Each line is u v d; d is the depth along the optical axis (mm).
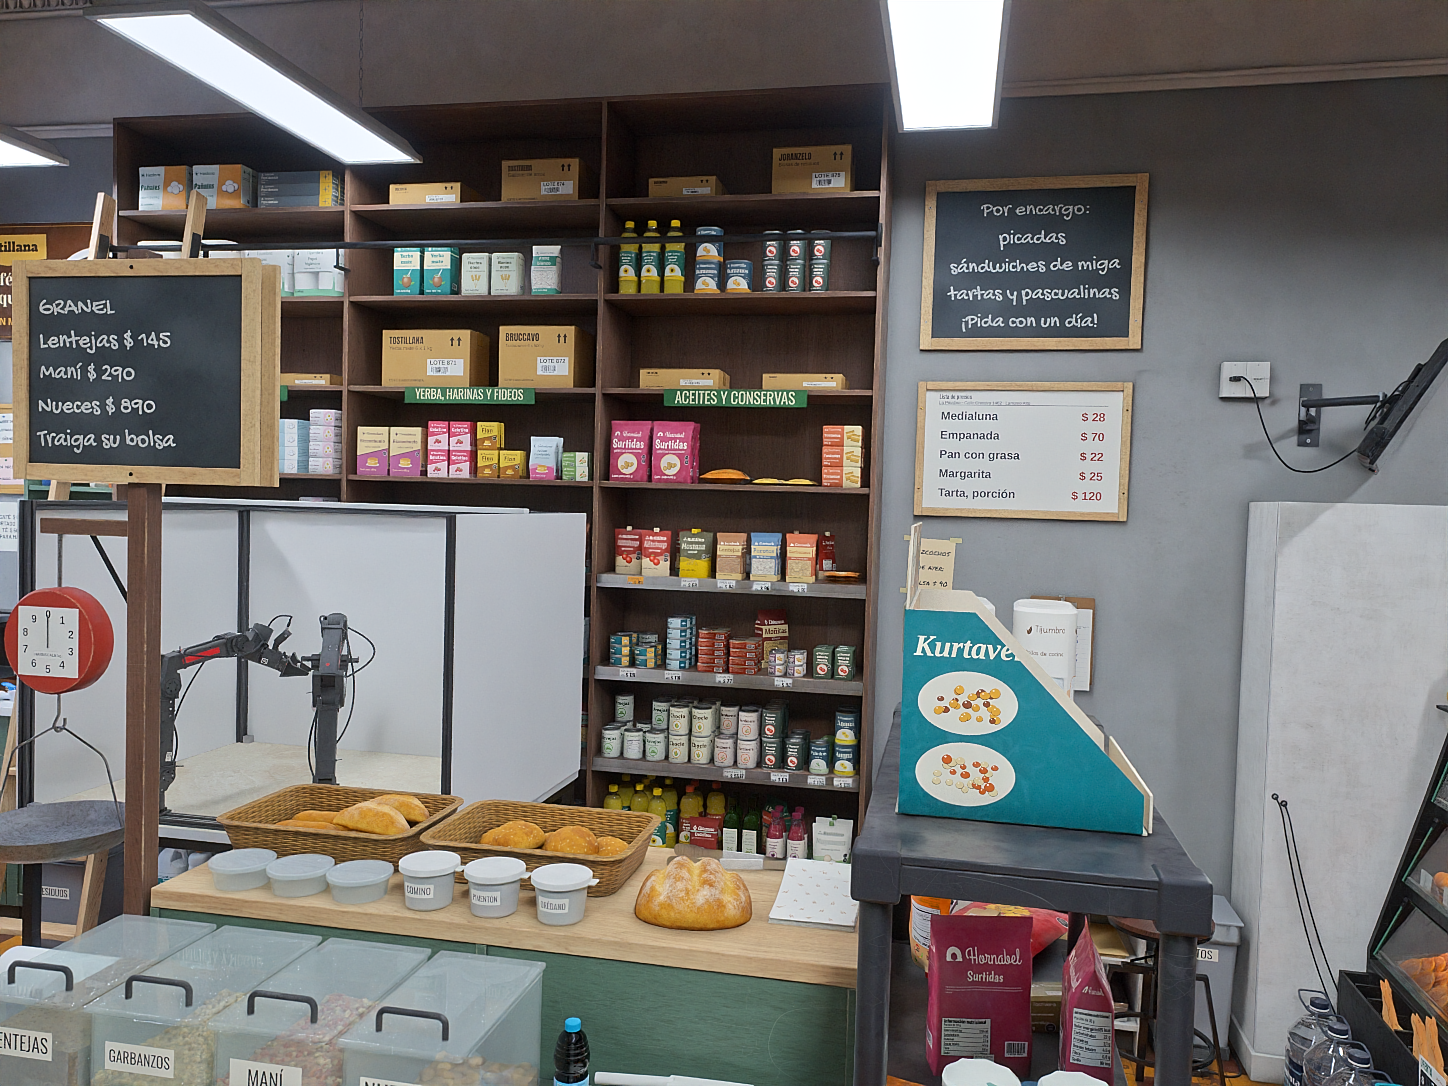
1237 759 3818
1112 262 3848
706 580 3823
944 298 3970
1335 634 3415
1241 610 3809
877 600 4019
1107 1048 1451
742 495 4143
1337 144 3698
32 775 3186
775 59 4075
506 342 4000
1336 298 3714
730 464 4149
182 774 3635
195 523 3850
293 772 3697
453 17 4330
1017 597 3962
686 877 1859
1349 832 3427
